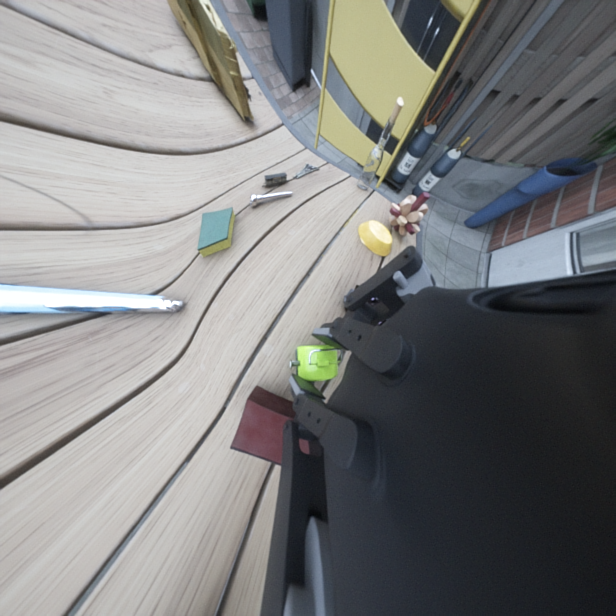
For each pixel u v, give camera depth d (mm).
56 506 108
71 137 185
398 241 260
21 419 115
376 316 87
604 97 1683
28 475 111
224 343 151
